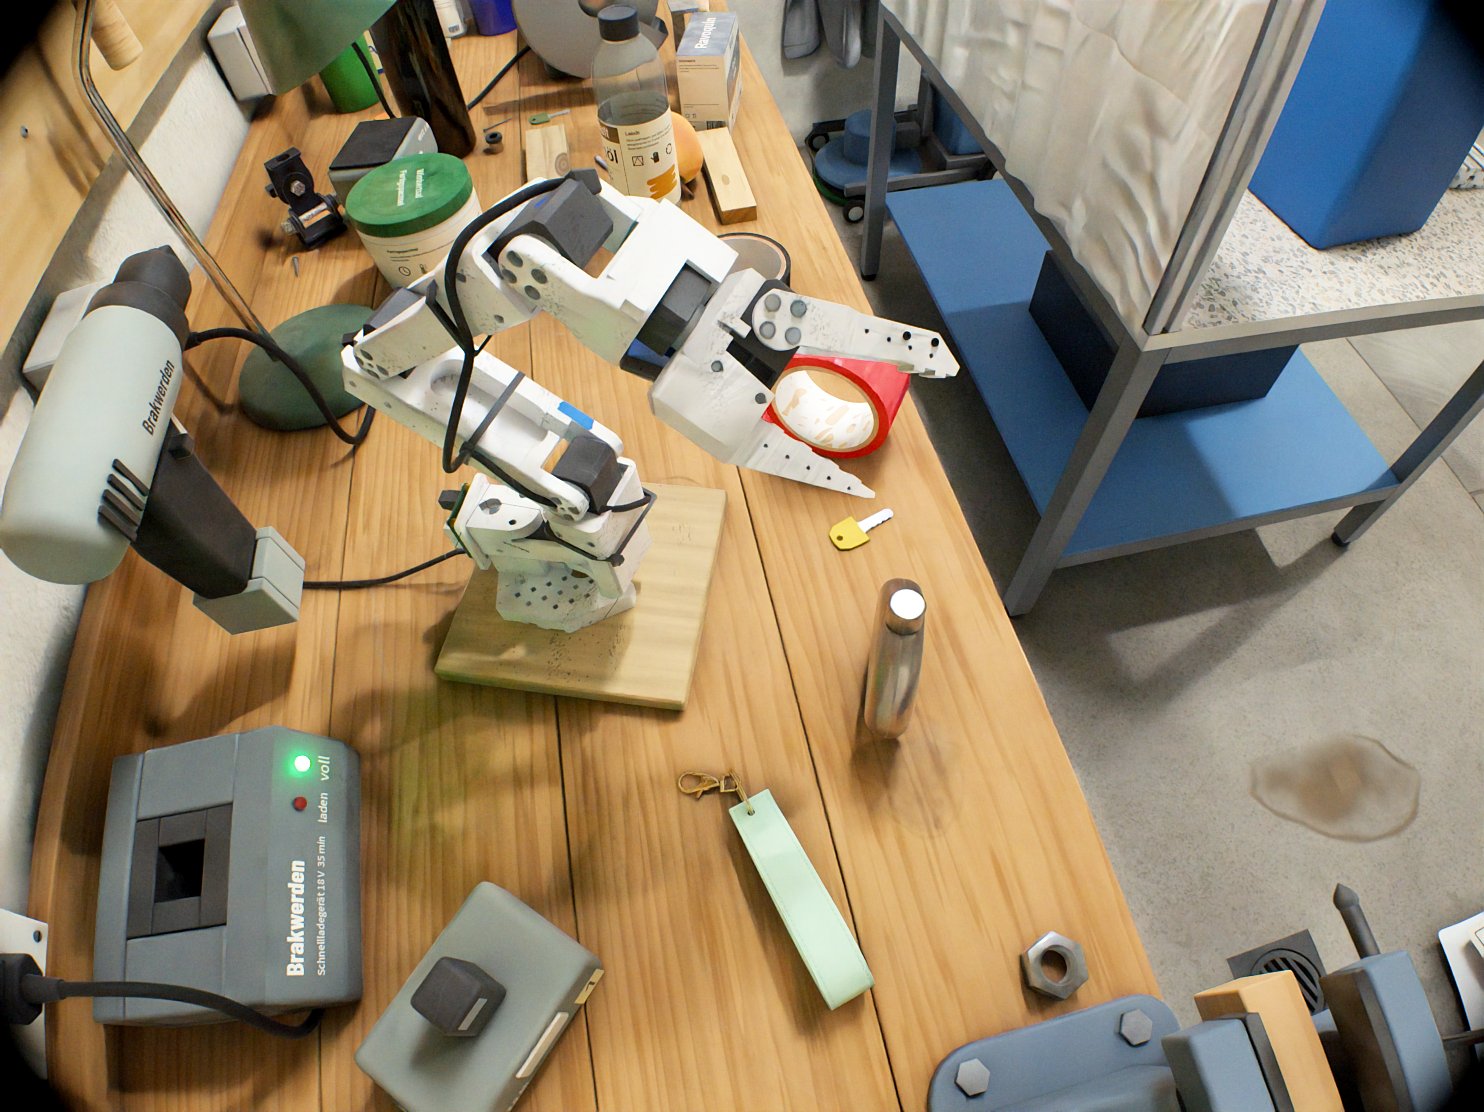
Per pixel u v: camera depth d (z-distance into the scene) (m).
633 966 0.413
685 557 0.536
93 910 0.400
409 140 0.736
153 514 0.372
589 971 0.382
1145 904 1.197
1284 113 0.903
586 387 0.652
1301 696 1.368
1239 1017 0.273
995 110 1.053
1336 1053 0.294
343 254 0.779
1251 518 1.327
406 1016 0.357
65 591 0.466
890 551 0.550
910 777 0.463
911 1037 0.388
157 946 0.355
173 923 0.361
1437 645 1.402
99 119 0.452
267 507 0.599
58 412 0.318
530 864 0.445
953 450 1.719
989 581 0.533
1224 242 0.949
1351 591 1.479
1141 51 0.715
